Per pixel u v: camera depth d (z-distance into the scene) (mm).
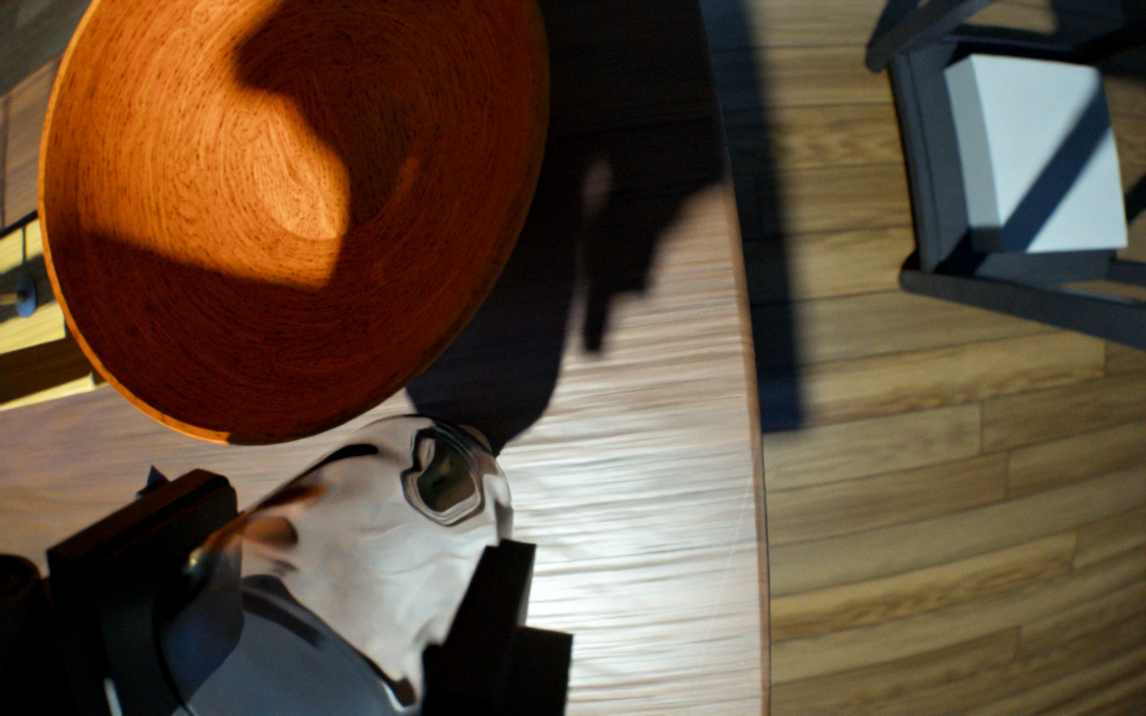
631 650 171
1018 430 1047
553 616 171
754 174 1007
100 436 175
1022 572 1102
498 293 155
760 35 957
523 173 96
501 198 116
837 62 953
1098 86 681
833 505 1106
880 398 1061
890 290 1023
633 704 175
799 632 1163
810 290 1037
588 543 166
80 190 115
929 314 1024
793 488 1106
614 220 149
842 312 1039
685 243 149
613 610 169
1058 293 538
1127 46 615
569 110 145
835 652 1167
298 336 138
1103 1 839
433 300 125
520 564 82
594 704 176
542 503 164
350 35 133
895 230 1002
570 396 158
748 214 1022
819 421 1079
